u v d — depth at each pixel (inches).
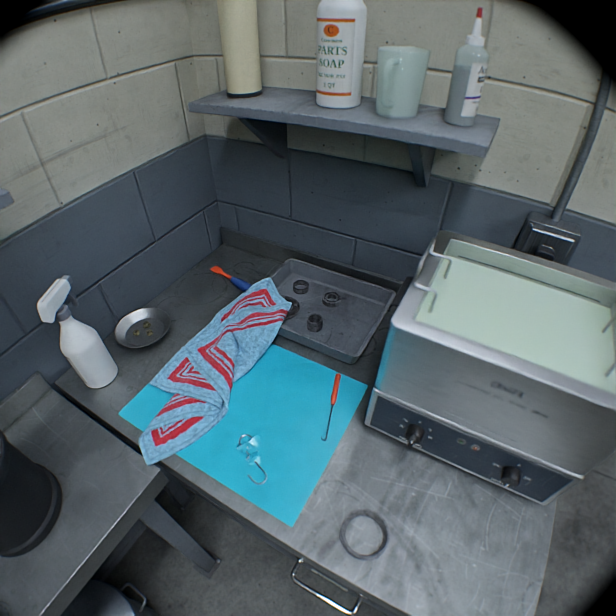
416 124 22.27
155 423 27.80
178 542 37.02
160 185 36.00
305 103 26.43
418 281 22.09
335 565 21.50
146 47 28.32
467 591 19.91
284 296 38.14
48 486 23.65
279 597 47.54
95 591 34.84
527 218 26.79
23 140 23.17
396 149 29.52
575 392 16.00
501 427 20.10
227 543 52.85
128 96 28.98
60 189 27.15
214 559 50.99
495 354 17.85
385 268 38.05
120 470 26.20
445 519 23.07
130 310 38.63
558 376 16.70
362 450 26.86
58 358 32.62
